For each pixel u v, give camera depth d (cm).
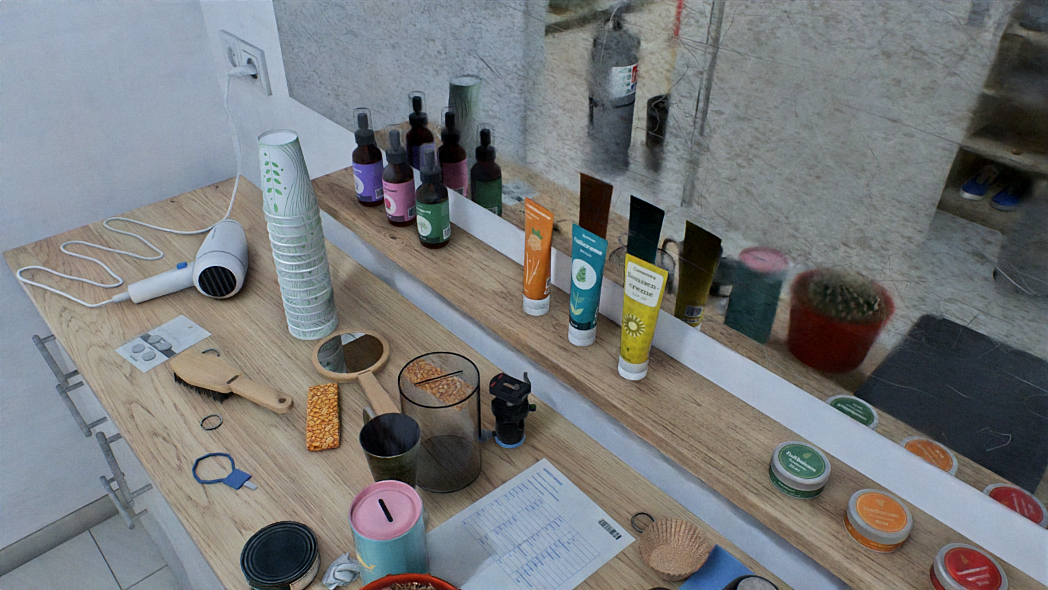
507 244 104.7
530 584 86.6
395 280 135.2
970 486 66.6
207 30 153.6
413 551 77.4
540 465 100.9
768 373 78.8
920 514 70.8
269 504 95.3
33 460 169.3
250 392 106.9
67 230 152.4
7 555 174.3
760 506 71.5
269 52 136.4
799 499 72.0
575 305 87.1
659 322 88.0
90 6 137.8
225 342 120.8
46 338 135.9
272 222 109.4
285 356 118.2
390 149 104.8
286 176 105.2
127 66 146.5
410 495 79.6
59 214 150.0
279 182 105.5
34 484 172.1
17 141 139.4
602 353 89.0
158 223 150.3
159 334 119.7
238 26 141.8
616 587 86.4
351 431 105.5
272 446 103.1
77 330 122.8
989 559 64.2
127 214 153.0
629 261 79.2
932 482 69.3
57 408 167.8
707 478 75.6
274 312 127.3
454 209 111.3
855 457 74.7
